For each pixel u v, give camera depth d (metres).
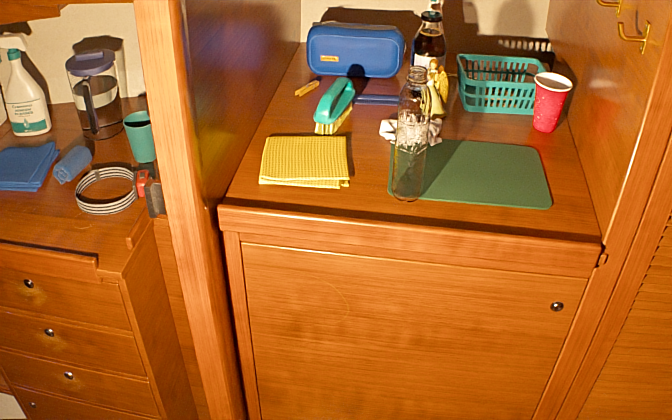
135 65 1.592
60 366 1.352
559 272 1.004
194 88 0.867
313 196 1.076
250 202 1.061
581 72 1.208
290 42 1.482
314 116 1.212
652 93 0.784
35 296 1.204
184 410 1.530
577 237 0.994
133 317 1.184
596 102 1.090
